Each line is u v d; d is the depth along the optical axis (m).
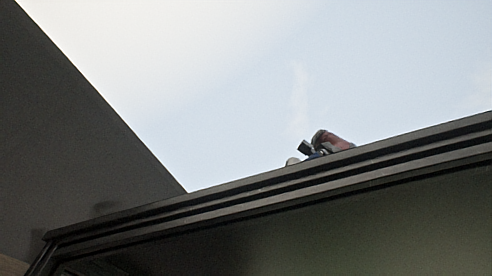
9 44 1.502
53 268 0.499
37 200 1.373
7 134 1.337
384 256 0.613
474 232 0.540
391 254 0.607
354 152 0.387
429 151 0.354
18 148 1.365
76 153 1.692
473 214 0.494
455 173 0.344
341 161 0.388
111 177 1.920
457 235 0.548
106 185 1.850
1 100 1.363
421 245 0.578
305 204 0.392
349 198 0.378
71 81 1.840
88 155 1.780
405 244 0.574
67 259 0.504
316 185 0.379
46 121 1.561
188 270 0.648
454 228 0.529
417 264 0.646
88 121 1.875
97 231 0.493
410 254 0.608
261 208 0.390
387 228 0.525
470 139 0.341
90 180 1.731
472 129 0.350
